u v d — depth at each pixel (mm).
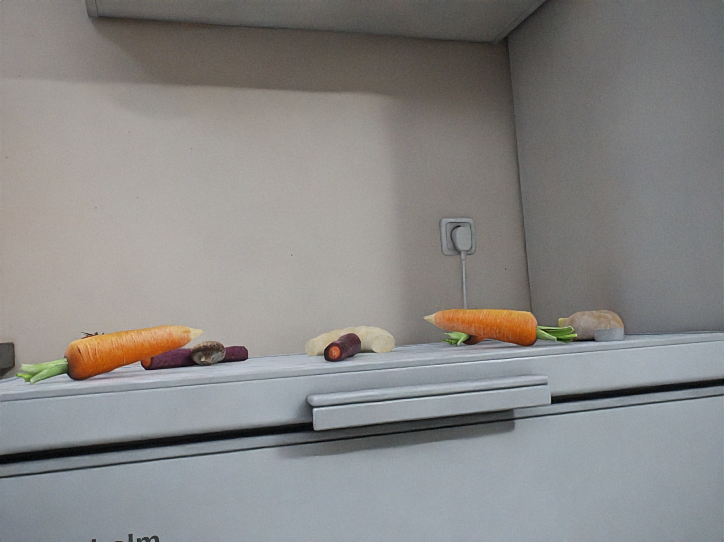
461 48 1488
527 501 745
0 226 1184
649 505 790
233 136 1320
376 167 1400
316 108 1376
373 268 1375
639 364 792
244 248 1303
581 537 760
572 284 1306
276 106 1352
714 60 961
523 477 747
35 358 1178
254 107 1339
